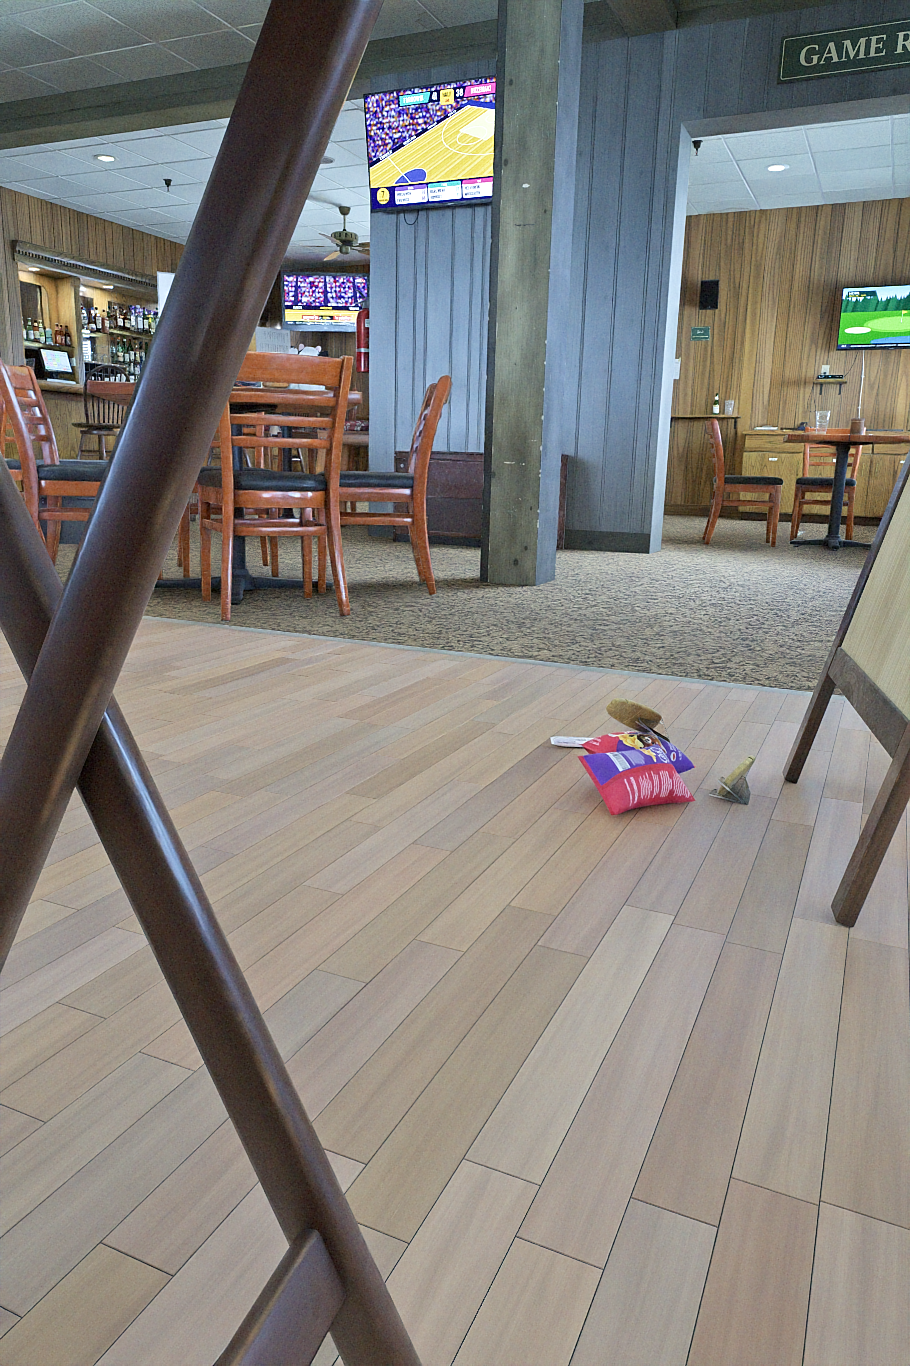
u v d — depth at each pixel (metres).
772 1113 0.812
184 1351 0.584
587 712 2.098
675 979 1.018
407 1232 0.677
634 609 3.602
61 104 7.036
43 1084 0.824
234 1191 0.710
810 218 9.481
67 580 0.425
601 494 5.927
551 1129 0.784
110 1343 0.588
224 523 3.076
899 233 9.195
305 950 1.057
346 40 0.341
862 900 1.131
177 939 0.472
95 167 8.836
